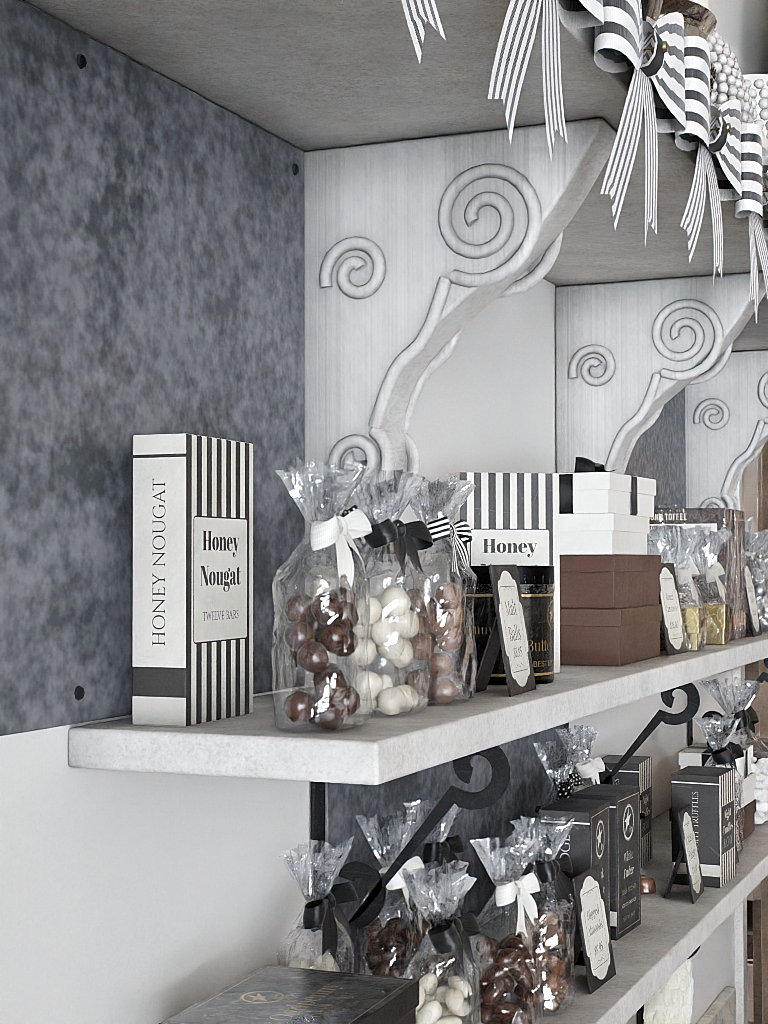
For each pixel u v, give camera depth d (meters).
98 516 1.058
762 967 4.054
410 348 1.308
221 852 1.219
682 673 1.689
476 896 1.718
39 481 0.998
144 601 1.045
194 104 1.183
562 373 2.022
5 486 0.966
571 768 2.075
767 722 4.061
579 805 1.612
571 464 2.015
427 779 1.592
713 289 1.950
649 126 1.173
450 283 1.300
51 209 1.014
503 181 1.286
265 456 1.280
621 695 1.459
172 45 1.083
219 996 1.084
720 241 1.410
